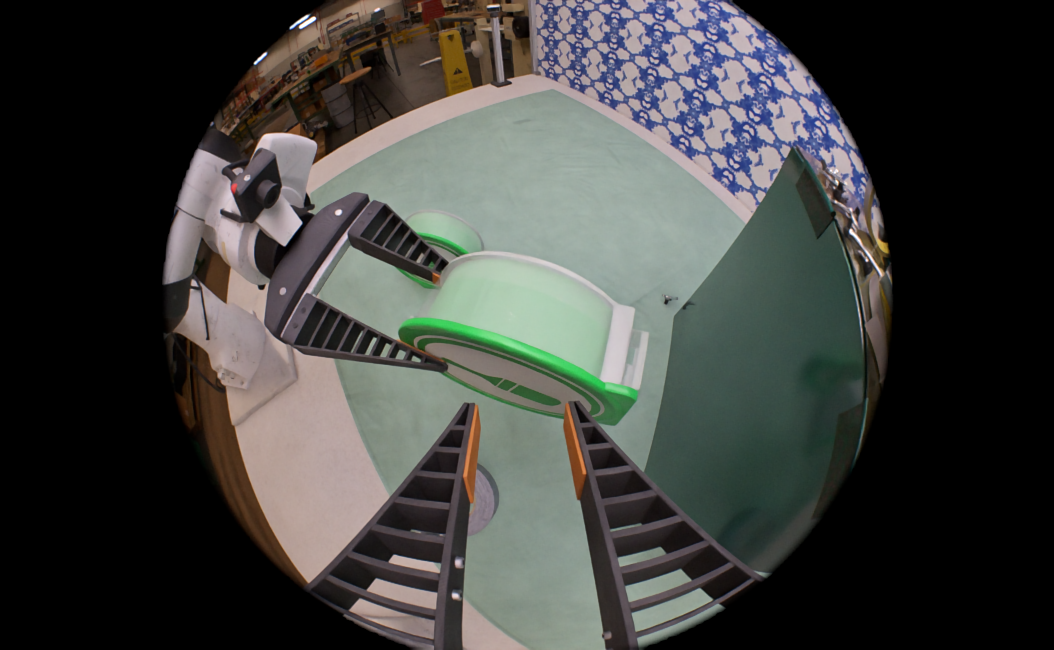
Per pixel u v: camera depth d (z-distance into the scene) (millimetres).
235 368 343
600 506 58
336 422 377
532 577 269
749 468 135
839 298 92
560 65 792
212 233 135
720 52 333
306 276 163
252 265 159
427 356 173
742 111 404
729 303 252
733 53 305
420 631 181
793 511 68
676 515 51
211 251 1790
